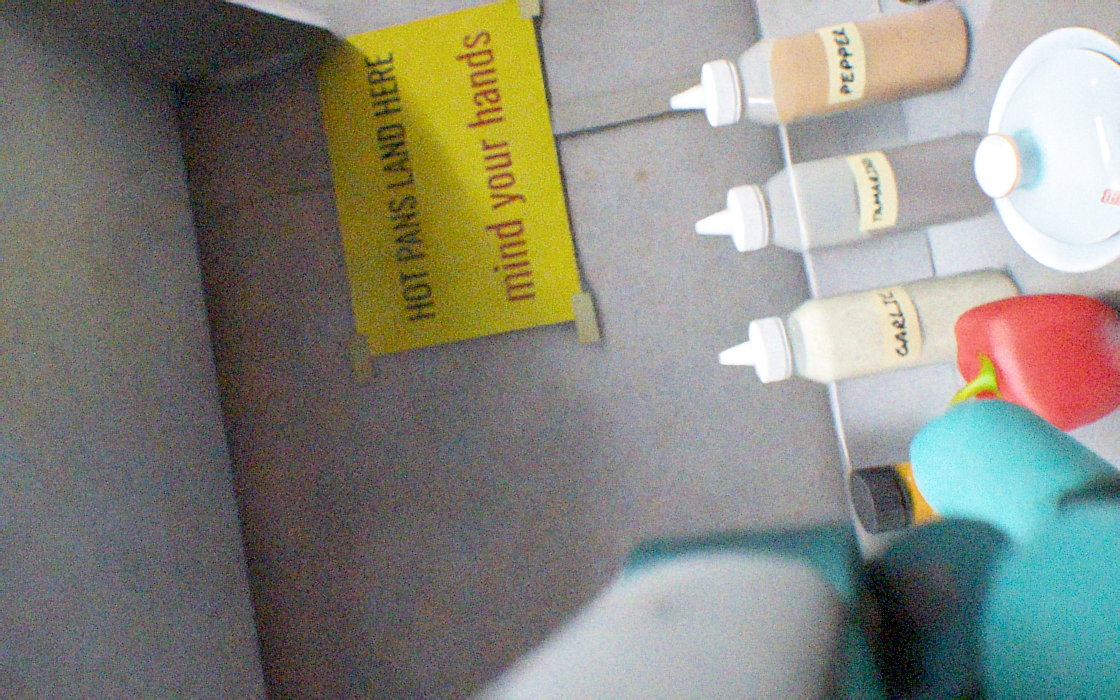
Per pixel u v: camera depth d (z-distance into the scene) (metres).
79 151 0.482
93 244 0.480
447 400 0.581
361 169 0.590
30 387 0.408
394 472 0.584
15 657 0.368
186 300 0.574
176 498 0.518
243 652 0.565
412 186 0.585
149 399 0.508
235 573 0.574
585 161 0.573
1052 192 0.256
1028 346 0.326
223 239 0.606
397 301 0.584
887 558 0.055
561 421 0.570
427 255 0.582
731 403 0.556
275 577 0.594
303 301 0.596
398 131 0.587
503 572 0.572
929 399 0.522
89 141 0.493
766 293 0.555
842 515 0.544
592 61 0.574
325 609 0.588
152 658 0.465
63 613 0.403
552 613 0.567
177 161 0.596
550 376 0.572
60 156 0.464
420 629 0.579
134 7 0.488
